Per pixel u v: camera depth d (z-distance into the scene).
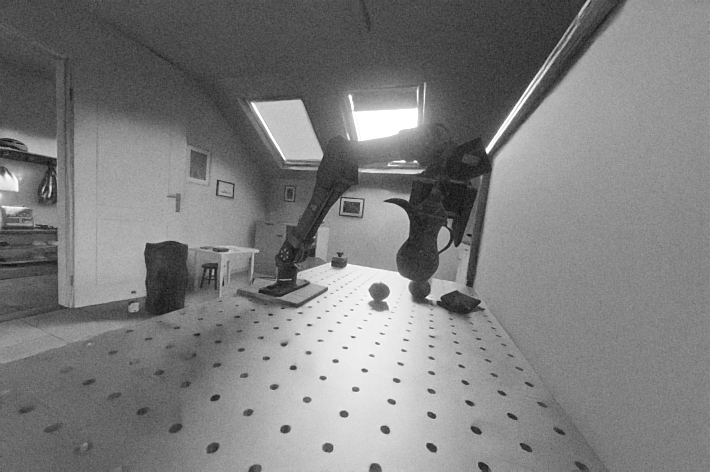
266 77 2.596
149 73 2.394
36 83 3.138
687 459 0.195
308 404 0.316
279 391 0.334
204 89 2.949
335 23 1.815
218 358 0.393
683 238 0.222
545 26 1.652
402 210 3.528
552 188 0.488
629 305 0.269
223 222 3.484
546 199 0.508
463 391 0.376
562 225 0.431
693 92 0.232
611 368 0.282
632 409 0.248
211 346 0.425
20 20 1.652
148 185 2.373
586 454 0.285
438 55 2.015
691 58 0.238
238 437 0.260
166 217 2.540
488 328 0.647
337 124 2.888
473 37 1.808
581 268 0.362
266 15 1.809
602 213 0.333
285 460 0.241
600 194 0.343
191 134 2.873
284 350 0.437
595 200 0.352
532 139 0.637
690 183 0.223
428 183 0.436
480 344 0.546
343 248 3.867
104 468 0.217
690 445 0.194
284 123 3.191
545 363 0.423
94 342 0.403
